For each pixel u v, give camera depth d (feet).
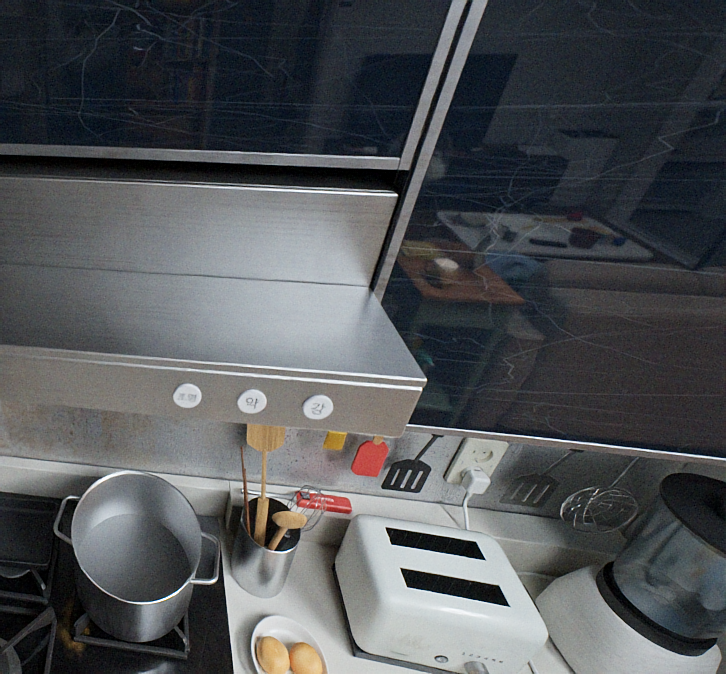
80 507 3.106
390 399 1.194
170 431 3.428
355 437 3.233
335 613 3.135
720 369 1.442
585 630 2.828
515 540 3.214
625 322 1.409
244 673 2.882
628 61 1.111
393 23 1.128
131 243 1.508
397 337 1.279
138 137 1.335
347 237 1.406
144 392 1.288
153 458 3.585
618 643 2.696
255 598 3.210
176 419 3.364
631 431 1.585
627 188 1.237
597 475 3.115
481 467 3.170
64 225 1.509
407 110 1.212
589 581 2.861
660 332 1.410
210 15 1.169
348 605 2.988
